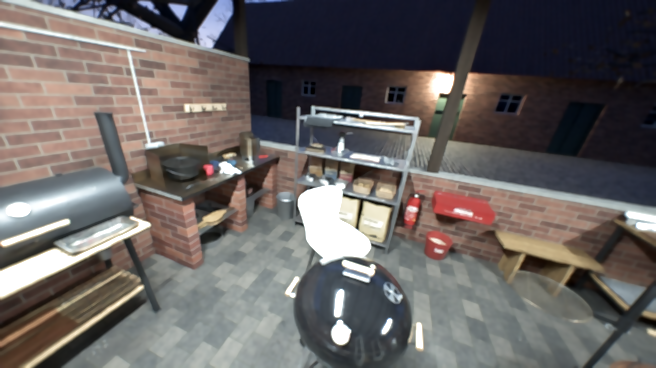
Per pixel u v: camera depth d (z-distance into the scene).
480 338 1.797
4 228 1.021
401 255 2.679
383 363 0.825
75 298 1.572
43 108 1.443
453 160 7.478
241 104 3.148
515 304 2.139
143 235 2.231
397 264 2.527
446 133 2.411
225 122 2.938
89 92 1.634
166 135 2.236
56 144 1.532
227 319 1.777
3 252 1.019
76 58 1.535
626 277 2.266
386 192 2.462
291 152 3.204
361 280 0.988
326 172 2.954
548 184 5.857
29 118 1.398
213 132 2.786
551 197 2.257
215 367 1.469
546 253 2.184
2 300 1.451
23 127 1.383
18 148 1.382
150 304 1.842
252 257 2.447
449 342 1.747
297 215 3.350
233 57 2.822
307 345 0.893
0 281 0.967
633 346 1.837
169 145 2.220
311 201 1.797
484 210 2.308
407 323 0.923
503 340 1.797
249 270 2.270
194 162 2.177
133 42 1.819
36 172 1.473
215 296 1.960
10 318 1.501
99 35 1.620
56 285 1.687
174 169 2.009
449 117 2.350
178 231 2.084
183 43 2.192
